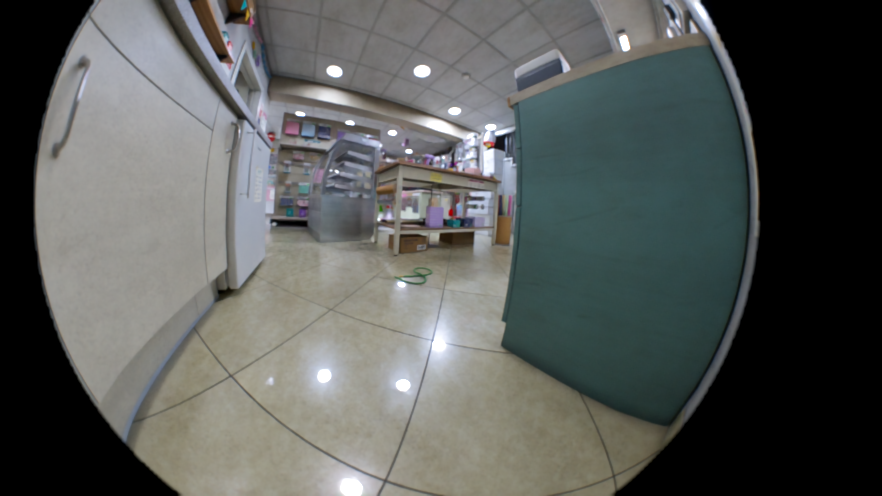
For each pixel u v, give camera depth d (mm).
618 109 258
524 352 430
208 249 501
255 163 886
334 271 1160
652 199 207
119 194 151
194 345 331
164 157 274
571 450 112
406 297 878
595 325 279
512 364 417
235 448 124
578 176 363
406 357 480
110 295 103
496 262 1510
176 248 331
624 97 239
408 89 2818
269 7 1192
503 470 130
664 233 179
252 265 883
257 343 440
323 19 1476
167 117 258
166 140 272
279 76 2369
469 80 2421
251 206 874
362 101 2983
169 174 300
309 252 1538
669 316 130
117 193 146
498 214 2377
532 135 479
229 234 661
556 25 1163
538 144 463
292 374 363
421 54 2014
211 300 559
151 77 172
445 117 3699
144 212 221
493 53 1814
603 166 307
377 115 3217
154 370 167
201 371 262
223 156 586
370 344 530
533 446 161
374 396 337
